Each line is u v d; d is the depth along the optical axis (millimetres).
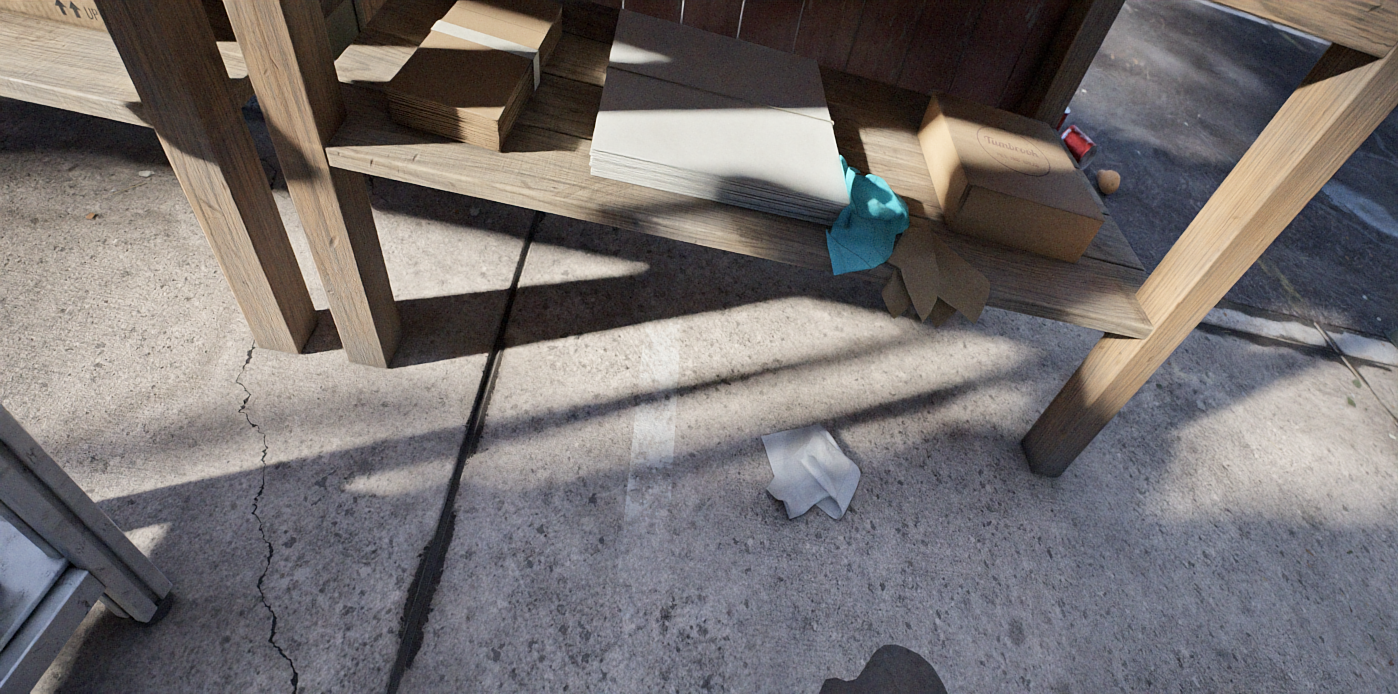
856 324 1341
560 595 846
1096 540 1138
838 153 1033
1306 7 641
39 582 588
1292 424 1514
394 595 796
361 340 948
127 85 719
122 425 841
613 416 1044
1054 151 1060
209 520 796
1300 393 1607
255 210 824
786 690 843
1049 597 1038
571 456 979
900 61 1308
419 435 938
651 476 991
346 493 859
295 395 928
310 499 843
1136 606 1070
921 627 948
